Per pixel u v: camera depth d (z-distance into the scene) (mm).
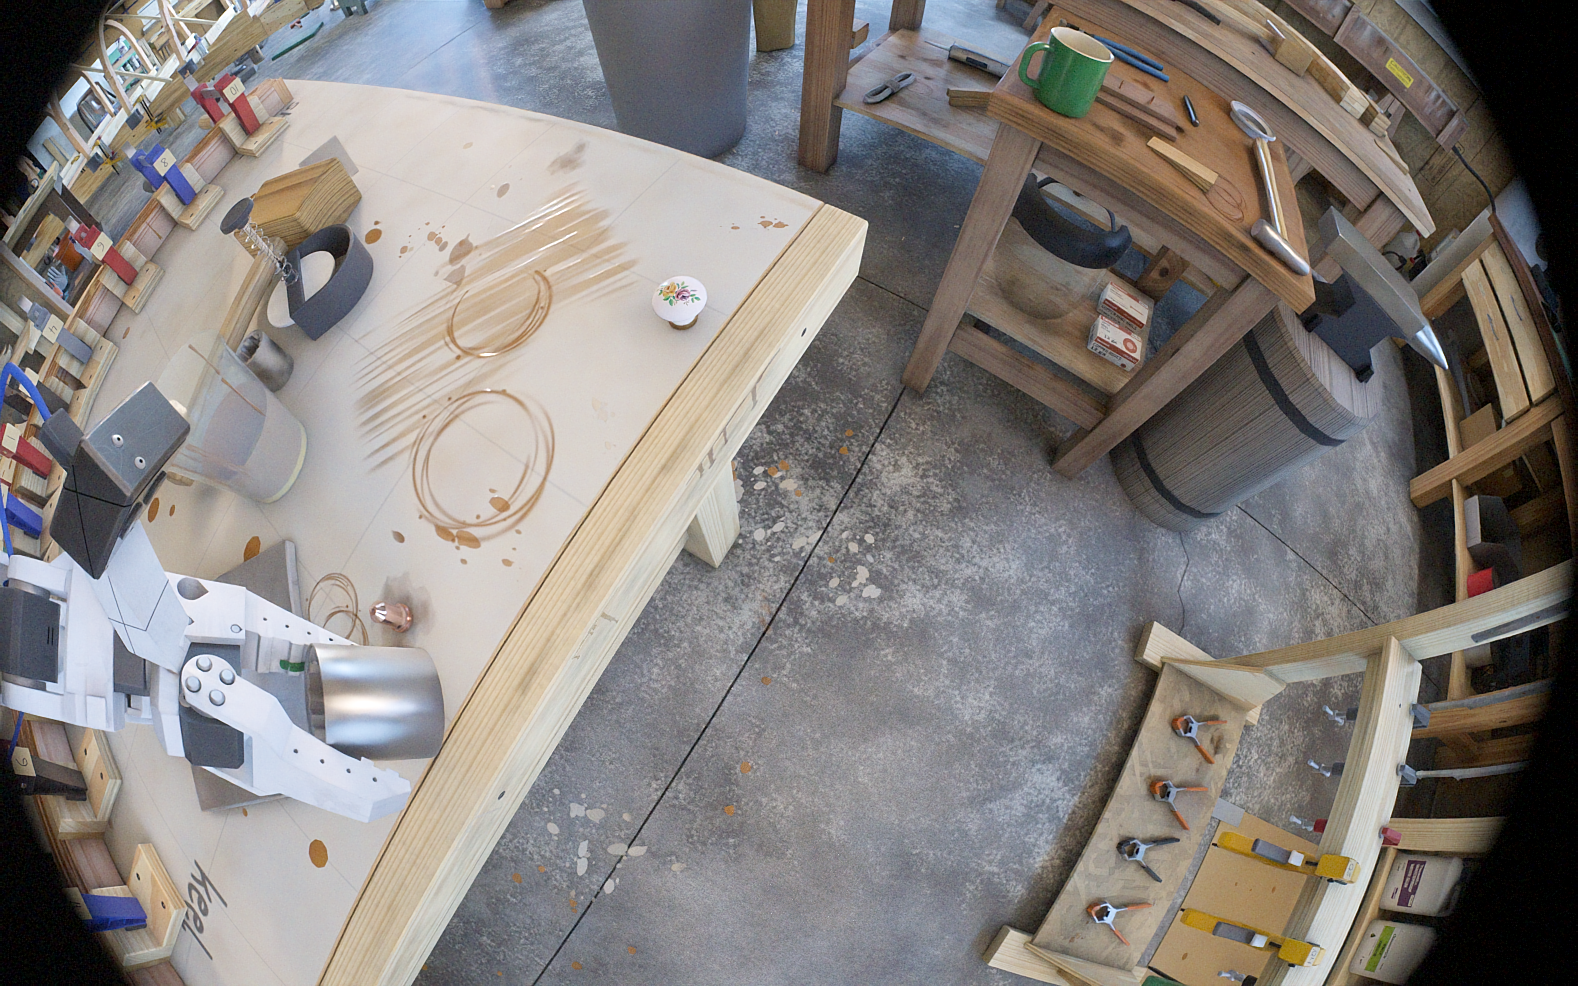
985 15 2046
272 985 182
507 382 348
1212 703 950
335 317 365
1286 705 974
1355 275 511
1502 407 718
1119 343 952
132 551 97
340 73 2020
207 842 219
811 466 1191
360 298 379
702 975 821
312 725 160
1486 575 721
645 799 955
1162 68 626
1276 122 636
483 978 782
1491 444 762
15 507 223
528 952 818
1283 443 733
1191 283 1095
